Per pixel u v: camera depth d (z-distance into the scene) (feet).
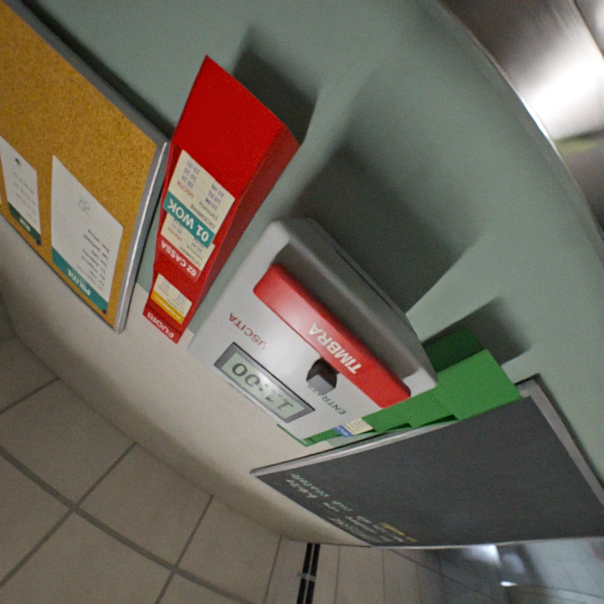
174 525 2.813
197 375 1.560
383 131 0.612
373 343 0.475
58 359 2.527
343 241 0.809
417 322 0.882
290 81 0.607
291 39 0.549
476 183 0.606
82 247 1.161
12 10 0.610
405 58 0.508
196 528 2.977
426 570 5.178
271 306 0.424
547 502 1.185
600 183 0.433
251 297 0.507
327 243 0.609
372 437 1.344
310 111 0.635
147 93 0.720
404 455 1.291
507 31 0.362
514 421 0.939
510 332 0.788
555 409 0.886
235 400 1.576
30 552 1.758
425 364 0.488
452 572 5.720
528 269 0.670
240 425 1.756
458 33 0.403
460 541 1.811
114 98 0.688
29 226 1.239
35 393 2.624
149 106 0.743
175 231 0.842
